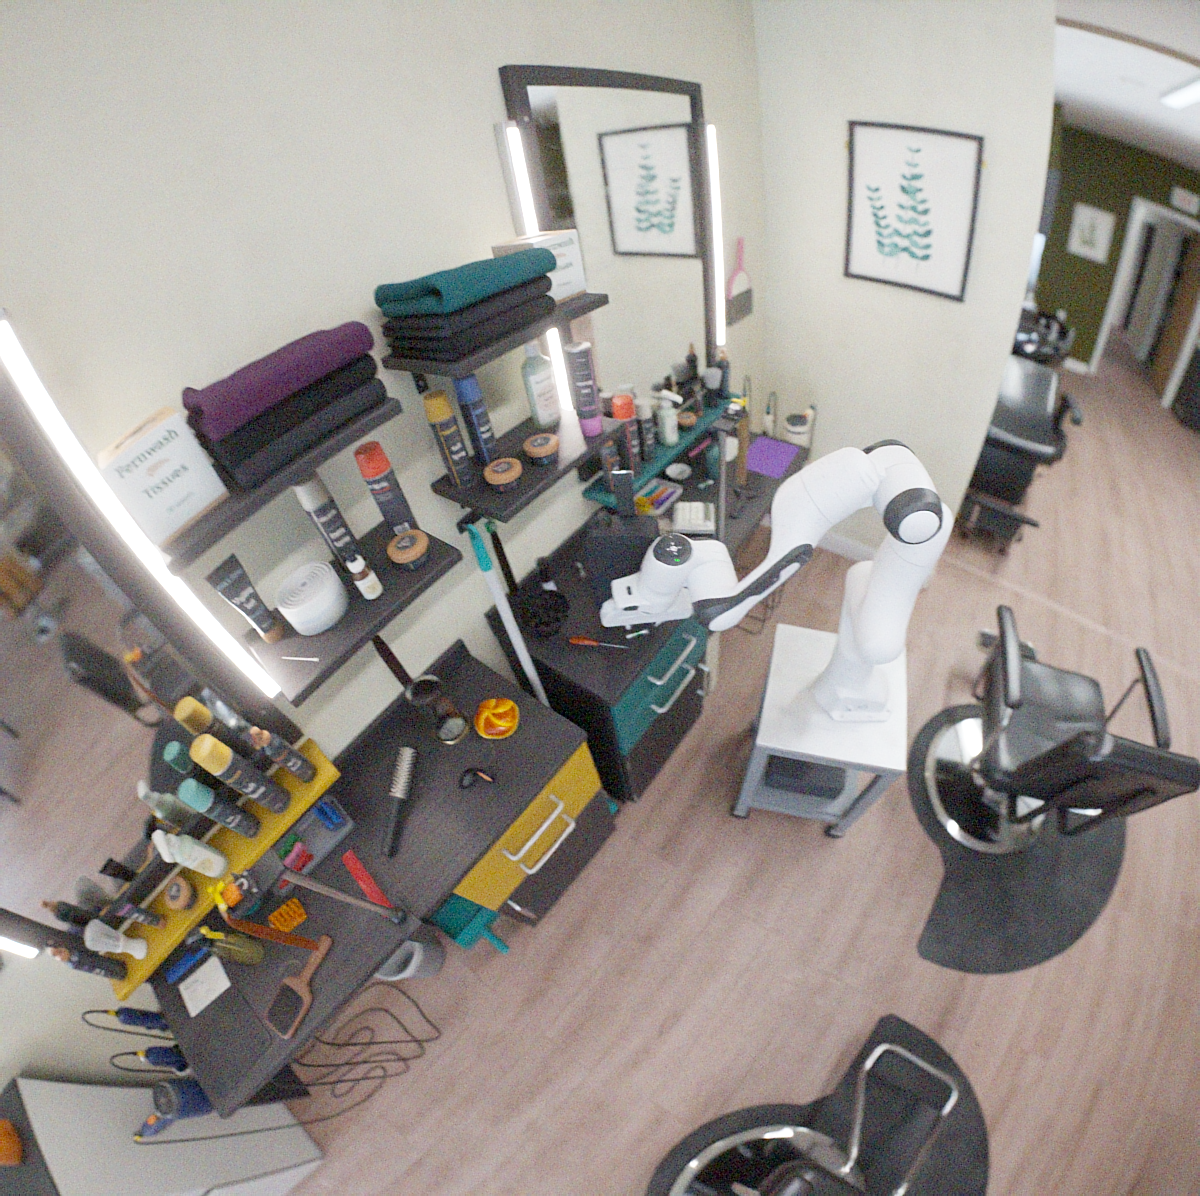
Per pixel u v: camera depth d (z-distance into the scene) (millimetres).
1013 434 2090
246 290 537
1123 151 2005
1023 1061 839
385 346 764
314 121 465
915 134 998
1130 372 3896
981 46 647
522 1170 916
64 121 213
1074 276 3307
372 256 662
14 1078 312
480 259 821
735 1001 1241
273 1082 668
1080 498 2489
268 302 572
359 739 1051
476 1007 1312
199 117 345
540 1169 918
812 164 1293
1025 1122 688
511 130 680
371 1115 1034
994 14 538
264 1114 902
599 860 1633
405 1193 839
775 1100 996
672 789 1778
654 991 1303
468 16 502
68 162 250
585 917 1500
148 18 199
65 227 295
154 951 620
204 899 704
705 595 901
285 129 443
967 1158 676
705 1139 940
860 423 1924
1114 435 2964
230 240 481
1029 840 1317
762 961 1314
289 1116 977
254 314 565
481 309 651
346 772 1047
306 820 974
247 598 669
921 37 735
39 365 349
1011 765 1140
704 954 1363
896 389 1714
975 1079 861
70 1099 402
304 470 544
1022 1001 980
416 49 491
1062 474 2675
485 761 1048
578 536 1427
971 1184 605
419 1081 1131
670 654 1297
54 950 451
